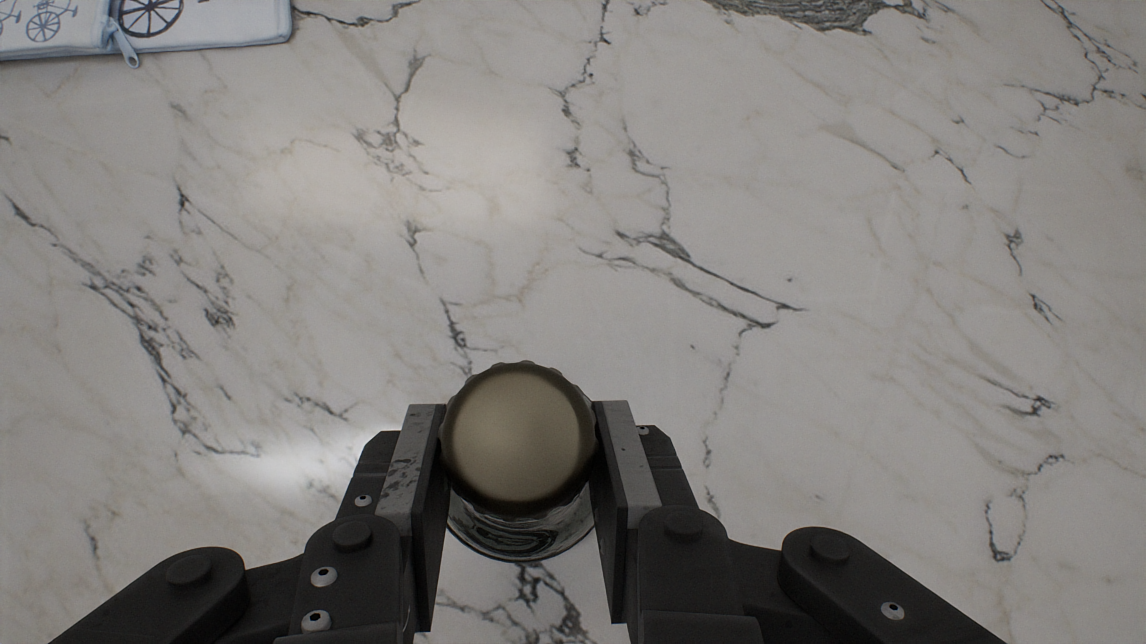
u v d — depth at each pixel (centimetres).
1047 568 33.9
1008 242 38.2
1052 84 41.0
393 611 7.8
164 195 35.1
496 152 37.1
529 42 38.9
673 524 9.2
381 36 38.3
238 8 37.0
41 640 29.7
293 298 34.3
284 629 8.2
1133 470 35.5
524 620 31.5
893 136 39.2
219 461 32.2
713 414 34.5
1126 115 40.9
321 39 38.0
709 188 37.5
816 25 40.7
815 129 38.9
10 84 36.0
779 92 39.4
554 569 32.2
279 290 34.4
